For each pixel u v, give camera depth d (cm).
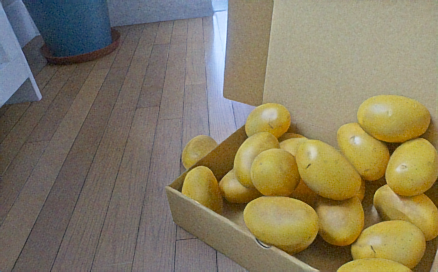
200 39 116.0
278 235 36.8
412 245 38.5
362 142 45.6
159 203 55.0
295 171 41.7
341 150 48.2
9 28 78.6
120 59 107.6
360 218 41.5
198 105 79.6
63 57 104.7
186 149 57.3
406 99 42.4
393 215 44.2
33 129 77.8
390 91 46.6
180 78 92.4
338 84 50.9
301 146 41.7
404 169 40.9
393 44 44.6
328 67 51.1
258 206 39.3
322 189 40.2
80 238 50.7
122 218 53.1
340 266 42.9
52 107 85.4
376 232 40.0
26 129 77.8
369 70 47.5
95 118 79.0
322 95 53.1
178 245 48.0
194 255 46.5
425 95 44.0
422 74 43.4
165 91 87.0
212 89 85.6
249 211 39.6
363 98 49.3
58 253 48.8
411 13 42.2
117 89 90.3
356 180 40.0
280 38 54.6
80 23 102.3
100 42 109.9
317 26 50.3
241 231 40.0
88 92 90.4
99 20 106.5
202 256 46.2
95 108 82.9
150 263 46.1
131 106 82.1
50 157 68.1
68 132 75.1
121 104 83.4
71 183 61.0
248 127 55.7
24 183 62.2
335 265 43.1
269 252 38.3
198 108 78.5
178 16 136.3
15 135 76.2
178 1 133.0
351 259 43.6
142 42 118.7
